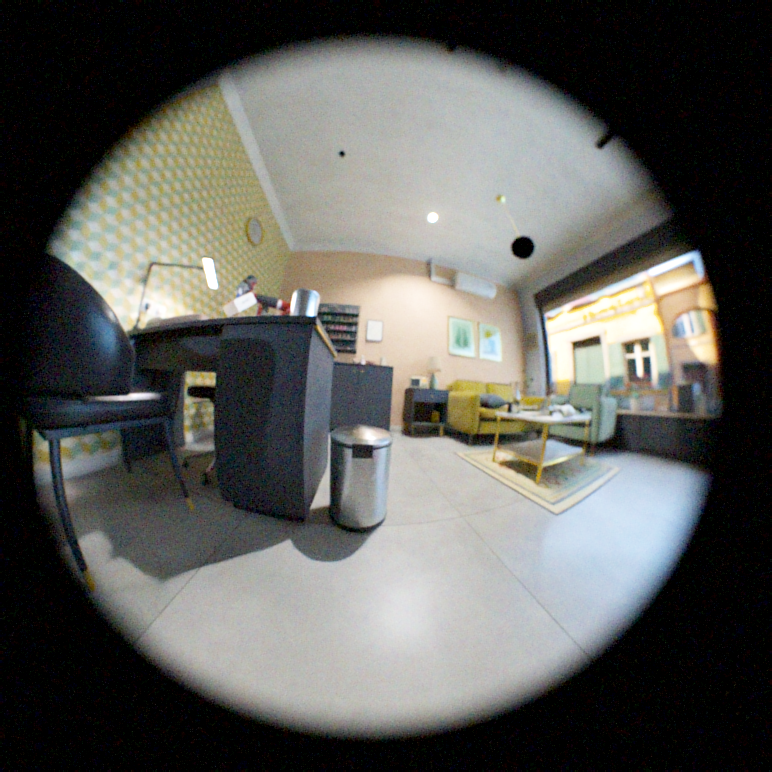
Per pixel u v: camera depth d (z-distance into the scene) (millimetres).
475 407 1527
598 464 679
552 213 923
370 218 1729
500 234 1562
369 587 279
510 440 1731
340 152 845
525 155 495
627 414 747
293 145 704
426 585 278
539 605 129
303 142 693
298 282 2222
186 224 548
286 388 484
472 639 116
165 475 480
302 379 488
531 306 2271
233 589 189
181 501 390
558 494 538
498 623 131
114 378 155
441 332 2364
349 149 818
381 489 532
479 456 1262
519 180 764
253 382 475
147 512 254
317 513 572
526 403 1912
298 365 489
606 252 762
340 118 508
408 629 165
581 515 345
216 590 167
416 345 2322
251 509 488
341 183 1212
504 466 1010
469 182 1006
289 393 484
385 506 564
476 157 713
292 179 1087
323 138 683
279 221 1623
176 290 680
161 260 496
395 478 933
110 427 158
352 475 502
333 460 545
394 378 2277
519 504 562
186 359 525
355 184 1231
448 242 1977
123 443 304
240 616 134
